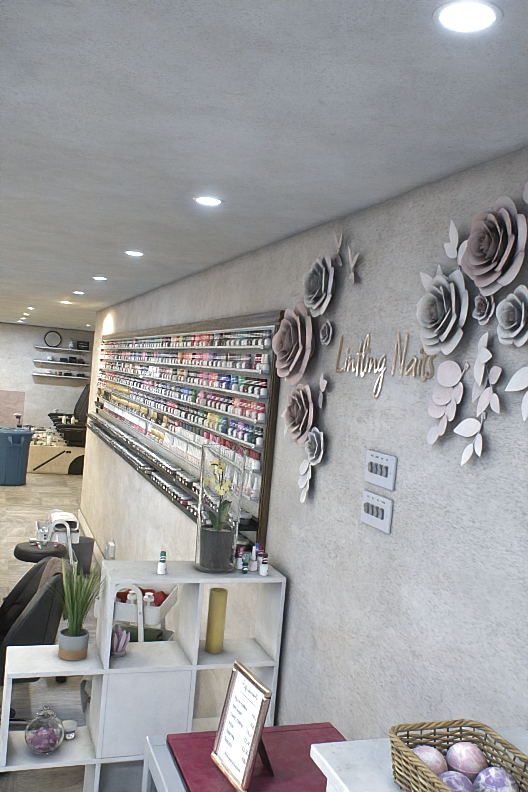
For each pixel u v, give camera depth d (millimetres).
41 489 10138
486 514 1576
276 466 2754
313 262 2440
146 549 4846
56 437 12756
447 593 1687
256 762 1653
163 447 4319
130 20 1132
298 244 2710
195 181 2080
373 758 1225
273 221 2533
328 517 2303
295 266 2722
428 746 1145
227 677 3107
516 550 1479
